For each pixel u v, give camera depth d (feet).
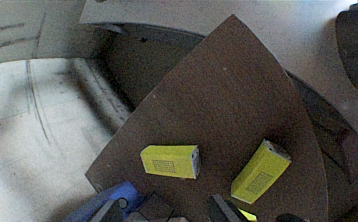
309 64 0.597
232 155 0.640
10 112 1.141
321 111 1.172
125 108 3.628
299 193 0.477
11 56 1.257
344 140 0.672
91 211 0.690
